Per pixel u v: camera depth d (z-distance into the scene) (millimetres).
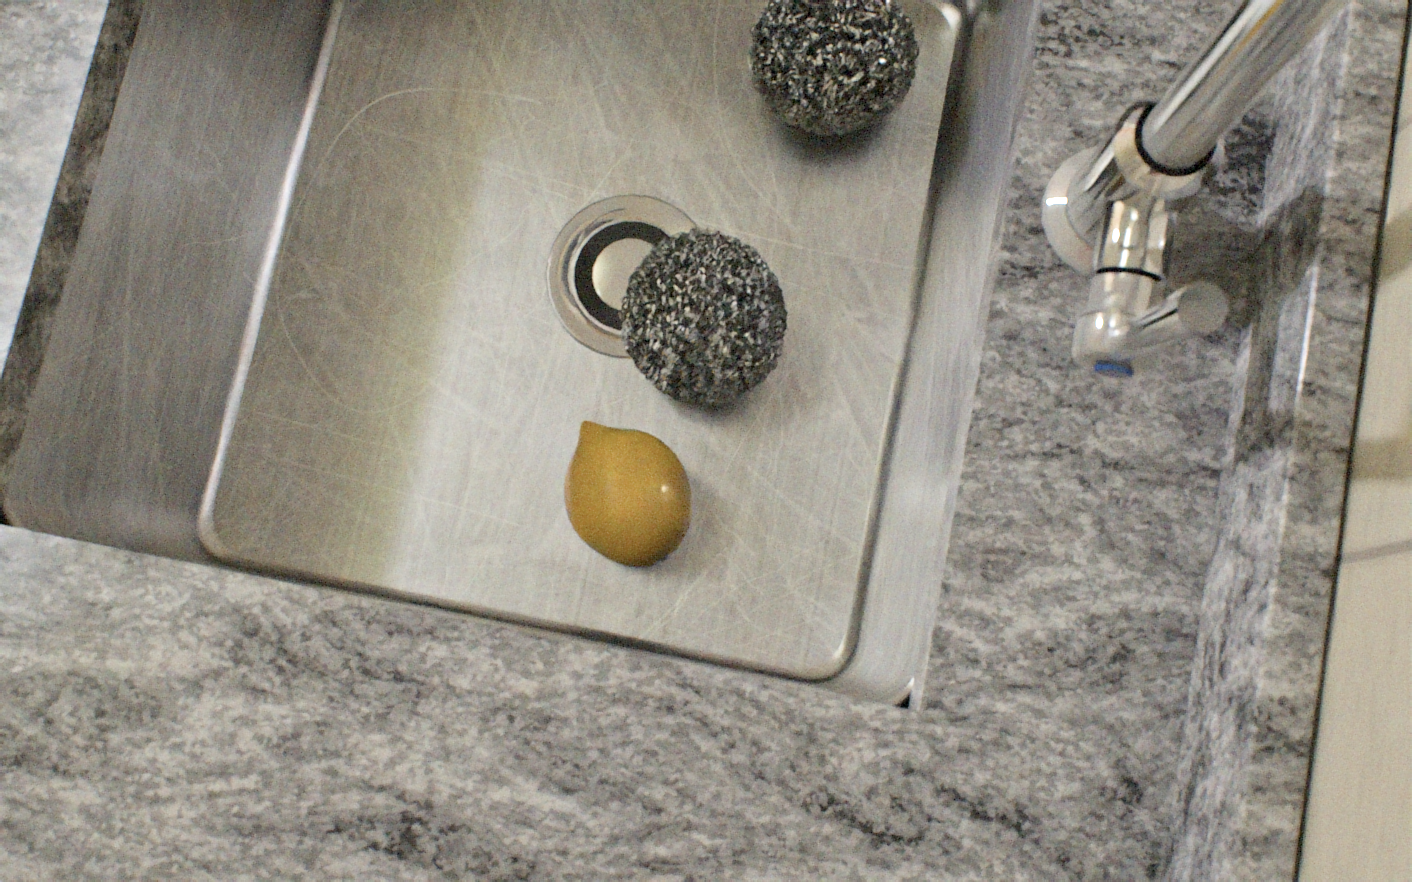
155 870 539
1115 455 568
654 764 547
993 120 684
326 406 802
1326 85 534
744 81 835
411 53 836
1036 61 594
